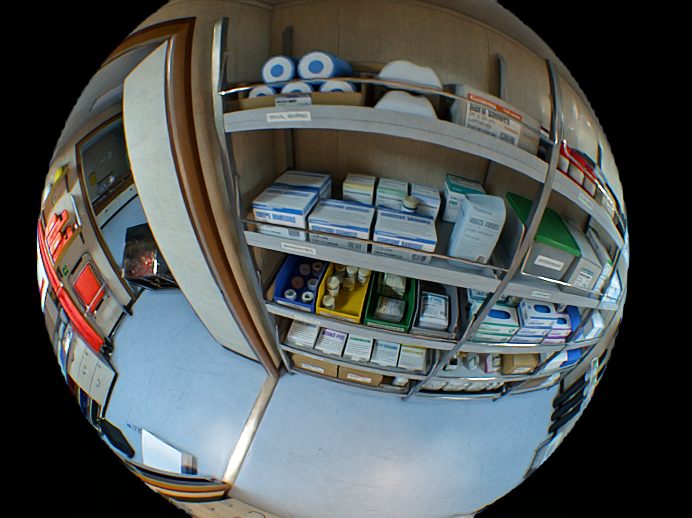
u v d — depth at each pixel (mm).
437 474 841
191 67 376
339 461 1046
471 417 1173
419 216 687
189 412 1186
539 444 539
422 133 405
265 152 929
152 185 714
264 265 1146
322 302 972
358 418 1312
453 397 1232
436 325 859
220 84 410
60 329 471
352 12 487
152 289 2062
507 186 764
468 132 367
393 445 1121
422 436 1143
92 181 2877
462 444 1003
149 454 583
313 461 1043
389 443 1137
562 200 644
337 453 1098
